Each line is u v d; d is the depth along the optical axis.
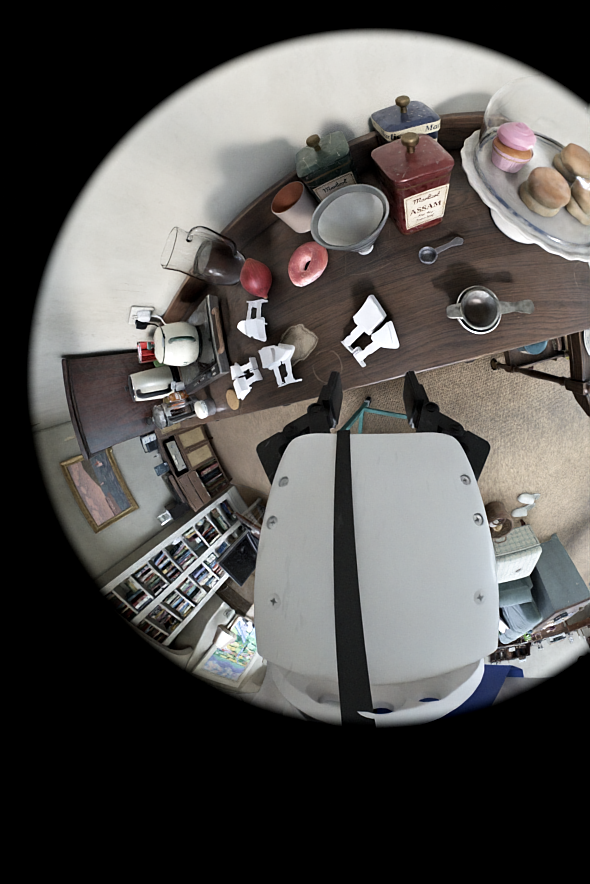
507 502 1.126
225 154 0.113
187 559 0.952
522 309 0.196
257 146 0.127
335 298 0.300
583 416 0.850
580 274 0.174
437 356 0.276
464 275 0.240
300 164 0.146
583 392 0.305
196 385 0.413
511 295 0.226
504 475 1.102
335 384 0.132
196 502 1.404
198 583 0.932
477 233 0.218
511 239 0.203
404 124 0.103
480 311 0.233
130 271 0.177
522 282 0.215
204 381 0.393
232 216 0.250
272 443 0.095
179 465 1.403
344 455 0.074
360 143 0.164
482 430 1.098
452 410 1.130
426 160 0.115
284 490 0.059
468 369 1.059
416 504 0.055
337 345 0.314
